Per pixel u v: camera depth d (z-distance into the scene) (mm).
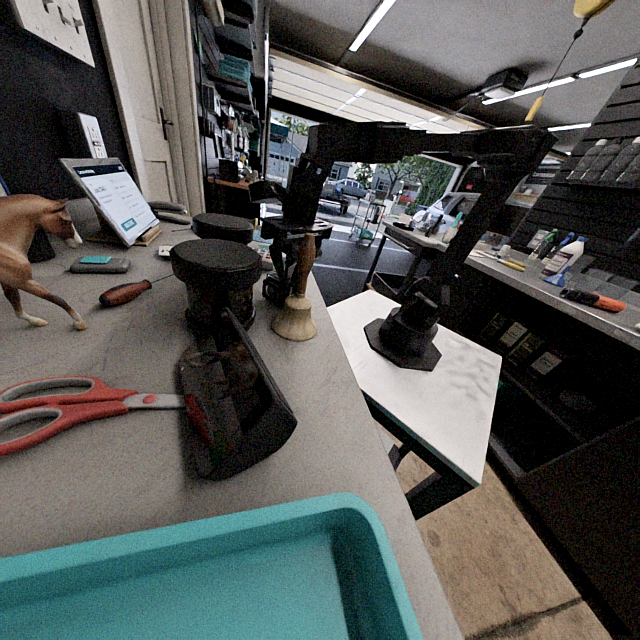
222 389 190
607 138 1213
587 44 1870
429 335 507
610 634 762
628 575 722
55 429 177
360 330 609
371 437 238
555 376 1189
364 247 4860
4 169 410
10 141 417
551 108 2976
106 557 113
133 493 163
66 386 219
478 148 313
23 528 140
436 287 476
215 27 1639
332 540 161
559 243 1384
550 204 1428
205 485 175
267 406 155
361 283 3030
